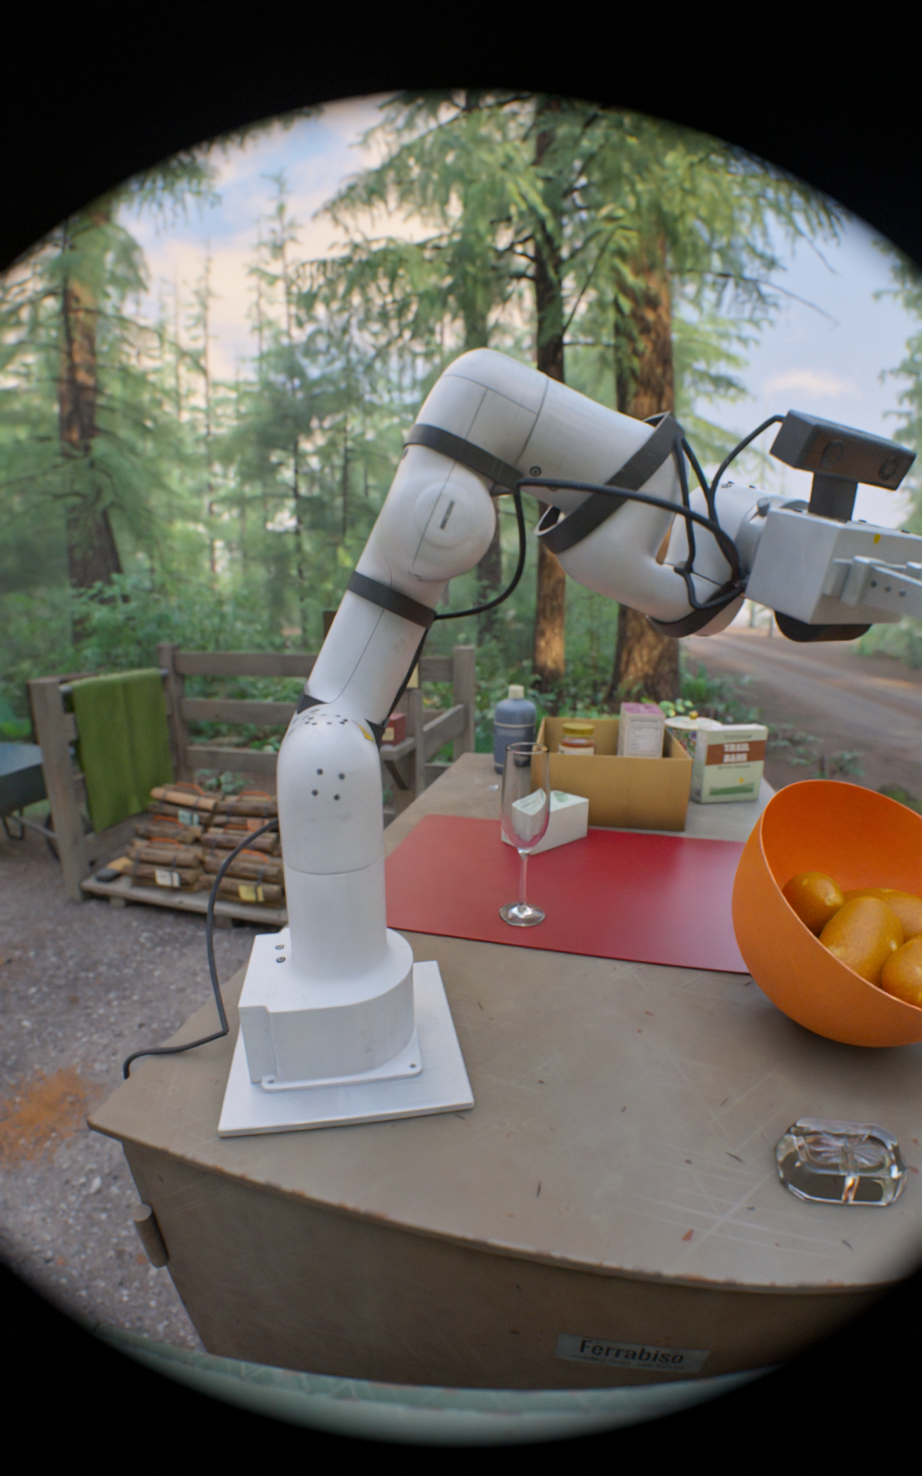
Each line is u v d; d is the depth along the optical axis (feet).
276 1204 1.299
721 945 2.170
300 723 1.475
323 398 23.661
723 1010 1.818
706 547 1.456
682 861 2.915
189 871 8.334
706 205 13.090
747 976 1.991
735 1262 1.032
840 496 1.208
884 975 1.390
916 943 1.393
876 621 1.263
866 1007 1.331
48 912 8.381
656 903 2.496
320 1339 1.450
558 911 2.430
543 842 3.013
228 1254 1.424
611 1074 1.568
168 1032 6.032
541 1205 1.188
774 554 1.221
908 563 1.177
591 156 12.571
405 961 1.619
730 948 2.148
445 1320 1.279
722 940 2.203
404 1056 1.573
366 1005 1.458
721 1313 1.072
